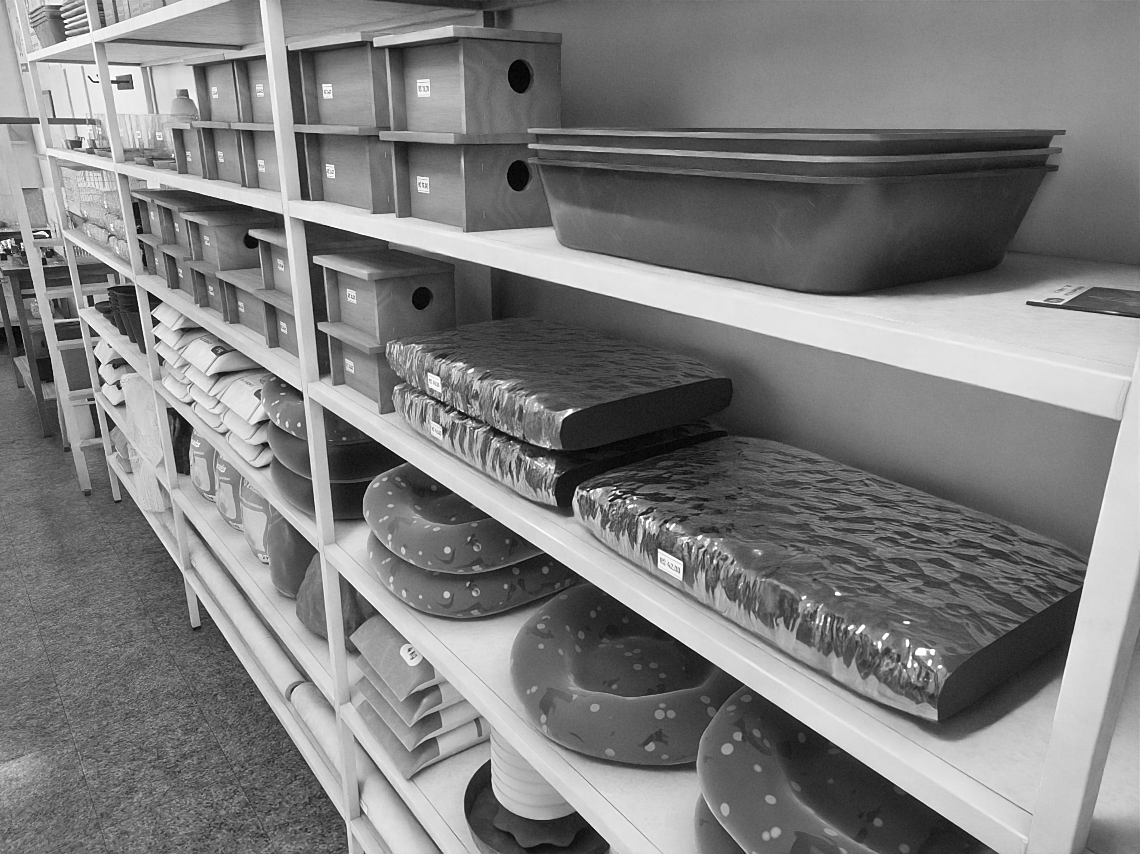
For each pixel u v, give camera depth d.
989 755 0.644
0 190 6.608
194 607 2.938
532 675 1.167
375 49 1.174
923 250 0.705
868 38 1.003
